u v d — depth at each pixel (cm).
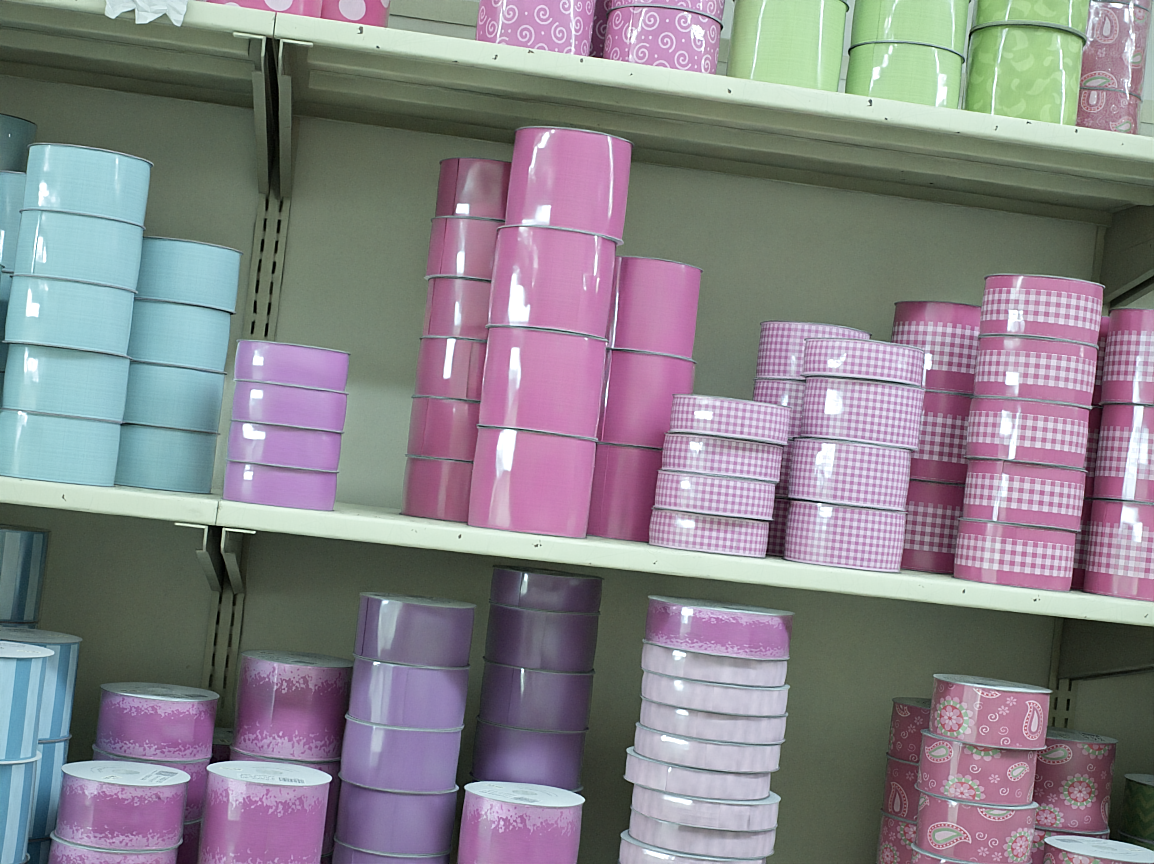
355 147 230.4
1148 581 198.4
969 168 219.6
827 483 194.3
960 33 196.3
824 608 237.4
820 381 196.8
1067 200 236.9
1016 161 206.4
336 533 183.6
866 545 193.9
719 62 236.3
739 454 193.3
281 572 228.7
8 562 209.4
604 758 233.6
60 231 182.3
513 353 190.4
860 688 237.9
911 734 214.7
